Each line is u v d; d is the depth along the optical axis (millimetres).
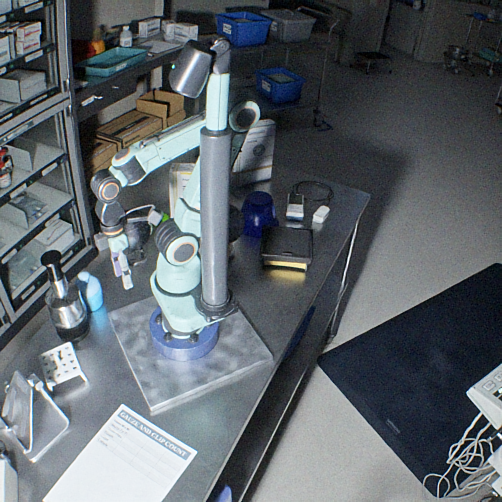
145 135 2779
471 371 2321
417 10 5852
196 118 754
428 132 4288
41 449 862
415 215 3224
